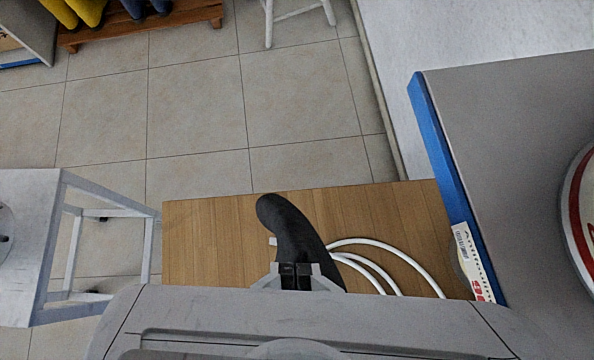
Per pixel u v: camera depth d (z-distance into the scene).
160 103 1.844
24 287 0.786
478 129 0.267
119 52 2.041
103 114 1.895
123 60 2.011
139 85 1.919
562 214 0.232
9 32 1.810
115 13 2.030
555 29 0.559
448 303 0.190
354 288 0.590
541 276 0.226
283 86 1.730
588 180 0.219
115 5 2.055
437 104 0.280
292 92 1.707
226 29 1.941
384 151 1.506
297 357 0.149
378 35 1.475
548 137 0.255
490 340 0.166
